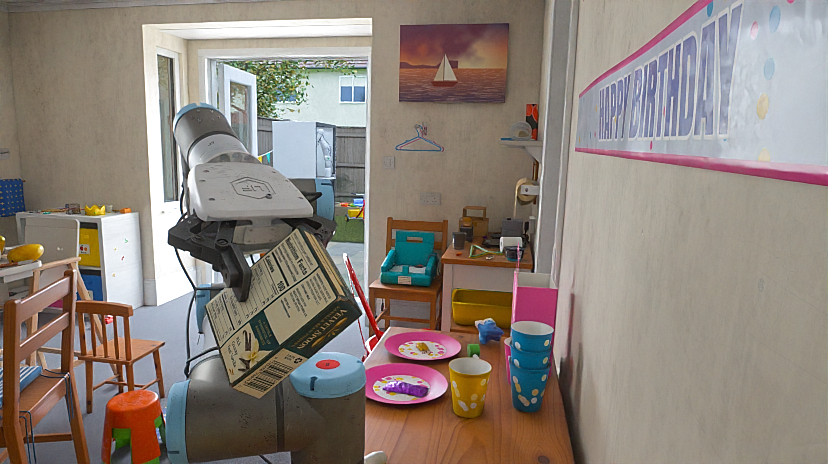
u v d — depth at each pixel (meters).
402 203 3.664
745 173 0.302
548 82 2.199
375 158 3.650
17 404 1.533
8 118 4.113
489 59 3.357
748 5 0.294
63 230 2.589
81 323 2.394
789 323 0.251
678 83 0.433
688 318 0.393
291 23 3.712
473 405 0.892
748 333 0.293
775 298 0.266
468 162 3.530
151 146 4.021
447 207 3.607
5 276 2.157
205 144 0.533
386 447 0.801
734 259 0.318
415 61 3.451
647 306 0.510
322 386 0.564
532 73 3.359
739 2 0.306
